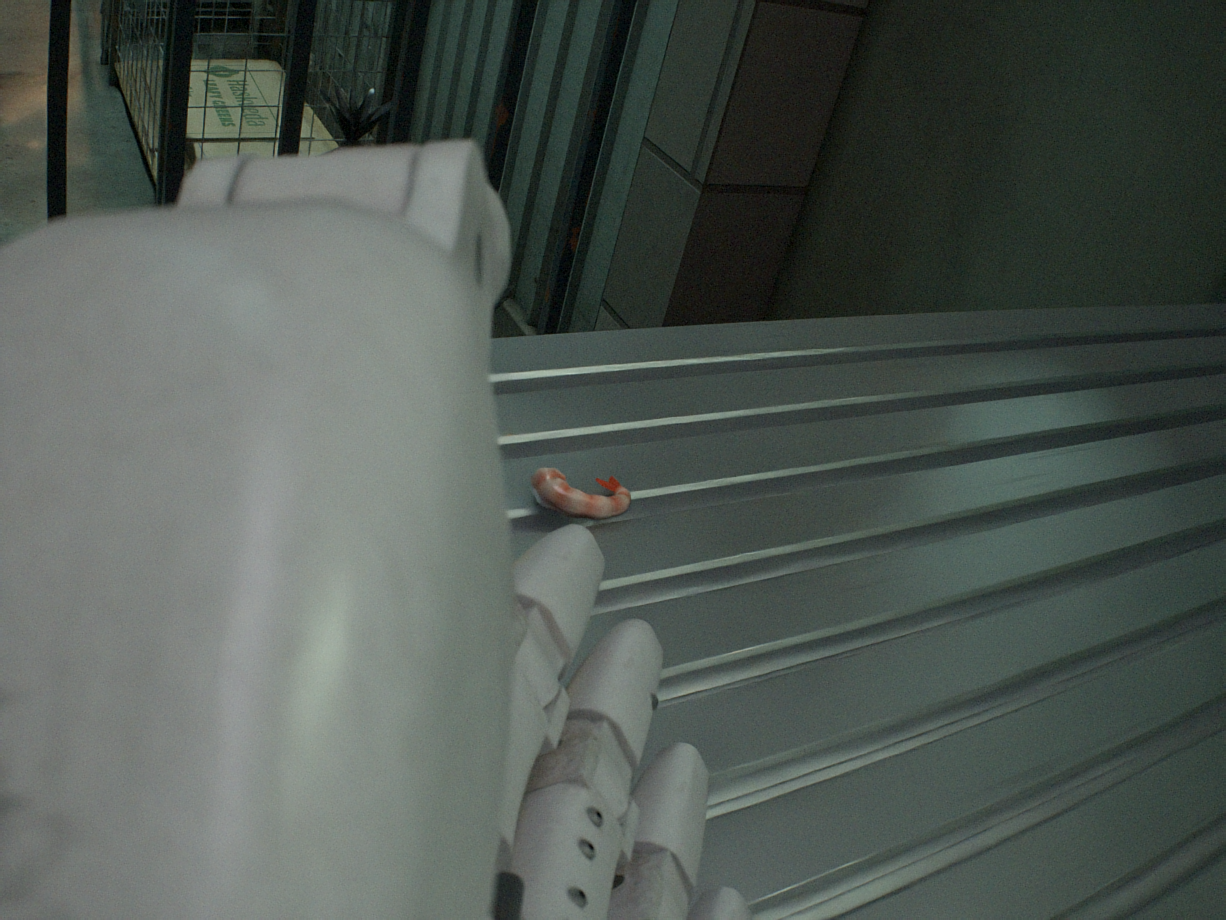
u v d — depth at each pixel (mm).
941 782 265
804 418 400
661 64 1391
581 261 1642
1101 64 850
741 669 292
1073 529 372
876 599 317
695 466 351
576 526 168
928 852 258
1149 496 403
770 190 1150
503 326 1845
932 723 292
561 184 1655
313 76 2610
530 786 136
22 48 2713
